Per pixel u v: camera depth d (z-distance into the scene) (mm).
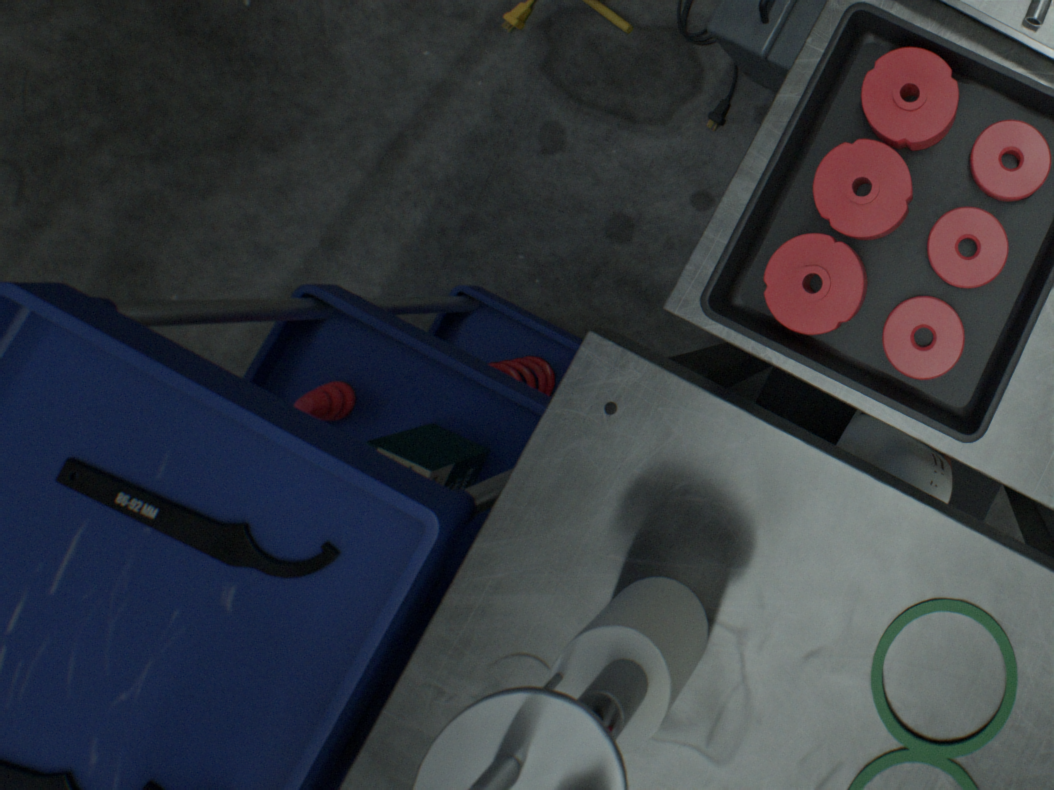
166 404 688
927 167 678
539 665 633
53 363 692
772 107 689
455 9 1594
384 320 1002
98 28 1590
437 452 935
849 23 658
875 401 658
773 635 636
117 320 697
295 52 1583
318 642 664
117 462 682
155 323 791
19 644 664
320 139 1561
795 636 635
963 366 657
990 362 657
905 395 642
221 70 1579
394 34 1587
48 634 665
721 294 648
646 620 566
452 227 1540
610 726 496
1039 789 621
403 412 1009
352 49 1584
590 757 425
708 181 1550
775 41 1246
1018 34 660
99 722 656
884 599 639
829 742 626
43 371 692
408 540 674
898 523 646
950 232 649
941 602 636
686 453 653
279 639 664
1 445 684
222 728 656
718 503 648
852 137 681
